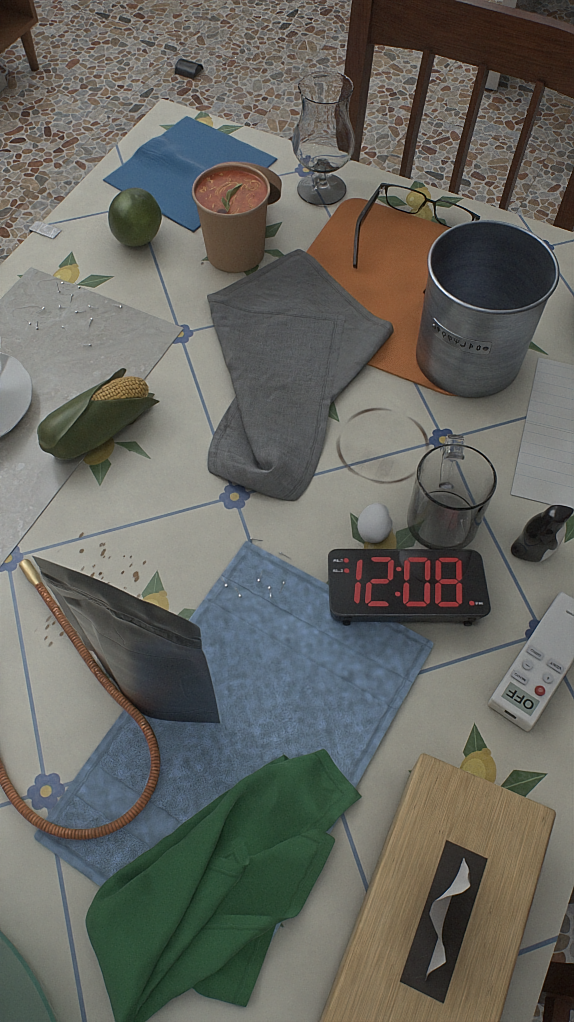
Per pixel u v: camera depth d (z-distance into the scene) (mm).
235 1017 673
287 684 812
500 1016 611
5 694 811
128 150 1232
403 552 860
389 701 803
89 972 690
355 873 728
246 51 2656
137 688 745
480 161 2377
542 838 672
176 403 992
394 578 840
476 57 1171
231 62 2625
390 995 616
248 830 732
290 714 797
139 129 1258
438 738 788
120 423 942
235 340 1030
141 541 897
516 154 1225
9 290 1086
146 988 672
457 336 911
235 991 675
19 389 985
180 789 761
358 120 1296
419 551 861
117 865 728
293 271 1095
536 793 762
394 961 628
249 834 730
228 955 679
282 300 1071
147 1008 674
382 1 1156
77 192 1185
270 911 707
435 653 832
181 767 771
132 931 682
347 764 772
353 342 1031
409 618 825
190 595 864
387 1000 615
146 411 986
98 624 671
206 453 956
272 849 719
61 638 840
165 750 779
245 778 746
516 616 852
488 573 877
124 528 905
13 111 2499
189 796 758
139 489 931
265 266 1107
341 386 993
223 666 821
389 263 1107
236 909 702
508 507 918
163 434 969
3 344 1038
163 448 959
